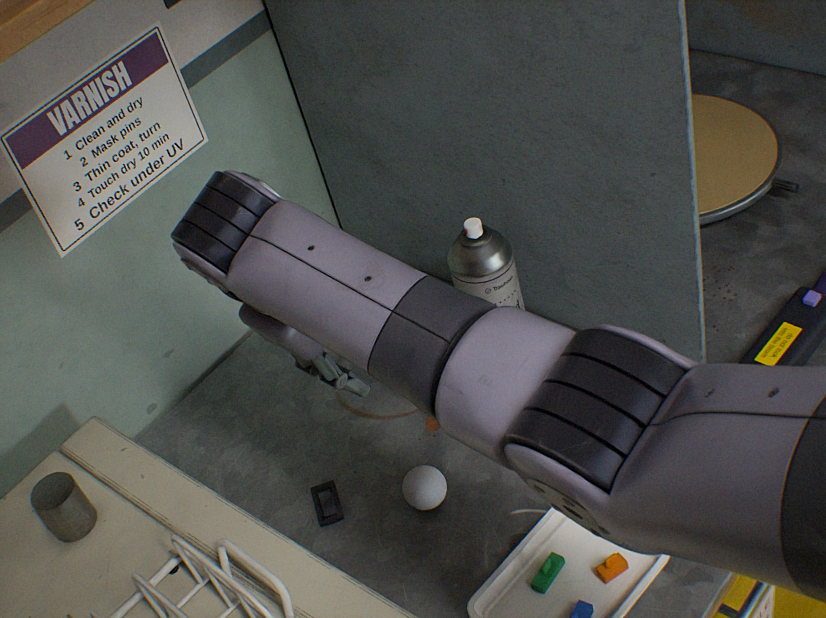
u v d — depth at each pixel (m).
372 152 1.172
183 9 1.049
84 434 1.036
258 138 1.184
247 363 1.223
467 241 1.020
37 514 0.971
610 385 0.476
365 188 1.230
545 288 1.130
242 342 1.267
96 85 0.998
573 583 0.913
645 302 1.036
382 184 1.201
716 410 0.387
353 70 1.095
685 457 0.391
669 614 0.872
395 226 1.242
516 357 0.532
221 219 0.665
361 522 1.018
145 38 1.024
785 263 1.140
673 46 0.807
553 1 0.856
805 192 1.218
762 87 1.391
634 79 0.856
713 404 0.393
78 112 0.992
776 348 1.005
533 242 1.091
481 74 0.973
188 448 1.145
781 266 1.138
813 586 0.331
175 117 1.084
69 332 1.065
